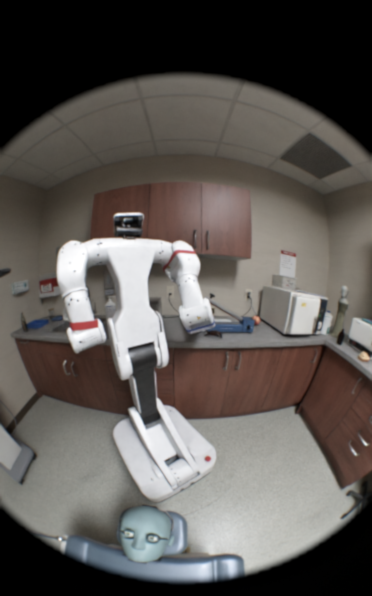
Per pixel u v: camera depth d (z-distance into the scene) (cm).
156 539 12.1
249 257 107.2
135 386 66.0
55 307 151.0
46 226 114.6
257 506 49.0
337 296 124.1
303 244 126.0
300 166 66.1
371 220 41.8
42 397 133.3
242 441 110.1
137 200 91.3
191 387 114.7
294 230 121.3
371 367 50.3
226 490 67.9
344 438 53.1
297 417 122.8
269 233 125.3
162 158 96.2
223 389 115.9
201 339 101.3
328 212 101.3
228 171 101.8
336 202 79.9
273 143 50.3
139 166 99.2
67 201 106.7
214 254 107.3
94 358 106.6
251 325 109.7
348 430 52.7
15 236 79.6
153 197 90.9
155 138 65.2
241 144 65.9
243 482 72.1
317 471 56.9
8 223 61.7
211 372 109.9
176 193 90.0
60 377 115.4
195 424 132.8
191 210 95.4
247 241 102.8
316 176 67.3
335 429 67.0
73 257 38.2
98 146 58.5
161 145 76.9
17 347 105.9
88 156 68.6
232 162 96.4
